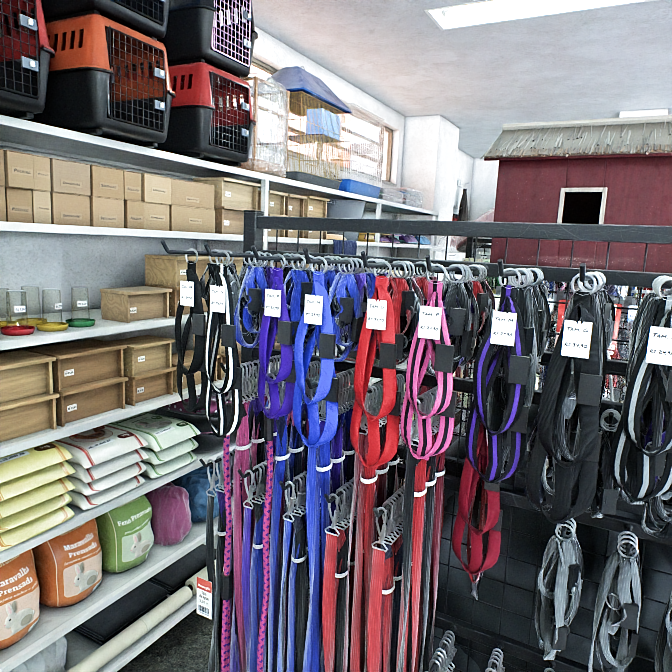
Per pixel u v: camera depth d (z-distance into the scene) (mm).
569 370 635
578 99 4144
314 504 916
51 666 1982
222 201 2368
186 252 895
